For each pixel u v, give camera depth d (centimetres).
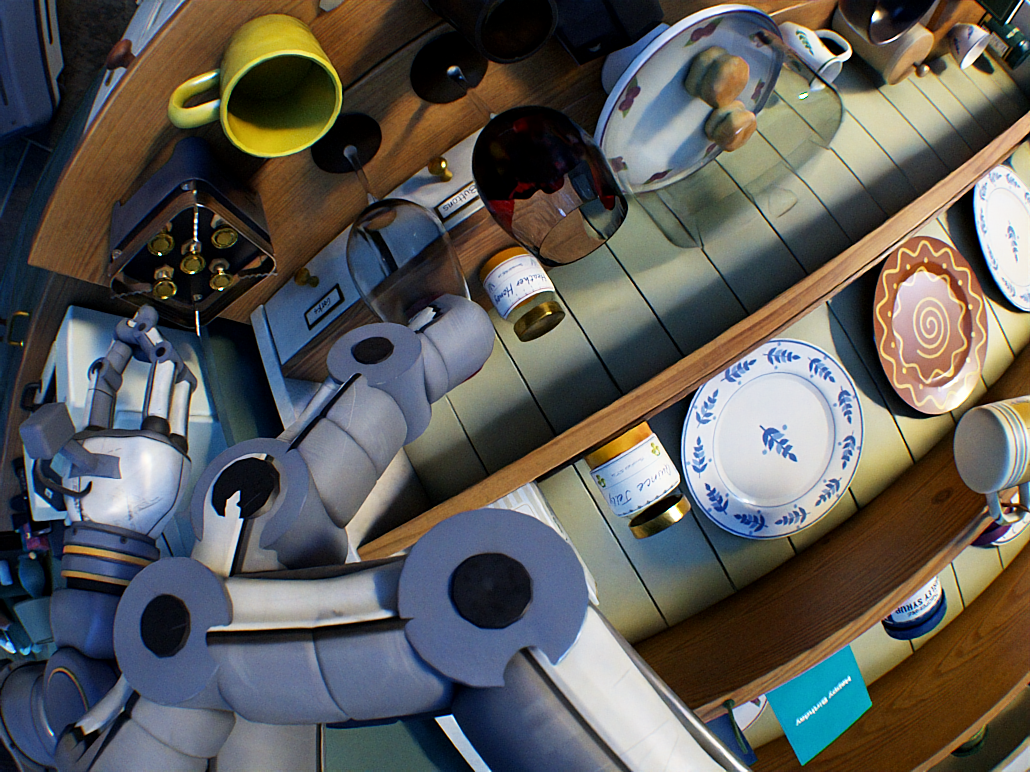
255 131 21.3
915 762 20.9
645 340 51.7
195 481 59.4
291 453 5.4
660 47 26.6
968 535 23.6
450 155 39.8
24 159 42.6
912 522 31.4
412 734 39.2
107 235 22.8
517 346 55.7
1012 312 37.1
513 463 34.9
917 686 30.8
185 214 23.1
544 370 54.5
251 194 29.2
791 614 33.4
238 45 16.3
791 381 44.4
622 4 25.9
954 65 40.0
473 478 55.4
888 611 25.2
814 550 41.8
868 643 39.2
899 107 43.9
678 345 50.6
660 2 31.8
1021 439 17.9
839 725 26.9
